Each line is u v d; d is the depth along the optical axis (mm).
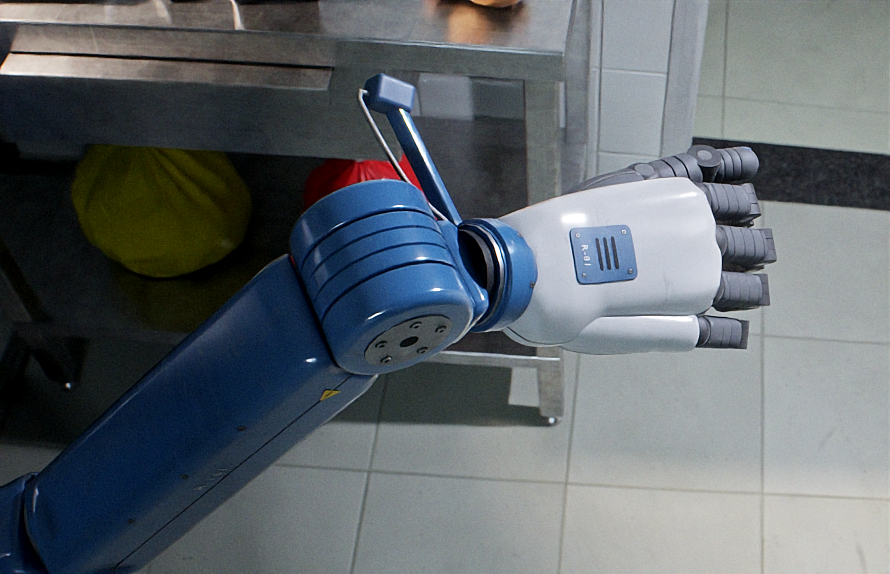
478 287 644
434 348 631
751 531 1815
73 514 638
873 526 1857
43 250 1626
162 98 1190
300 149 1272
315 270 585
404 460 1772
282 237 1719
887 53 2478
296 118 1232
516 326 682
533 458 1815
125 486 623
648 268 719
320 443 1760
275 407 602
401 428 1800
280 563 1643
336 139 1263
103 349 1772
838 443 1930
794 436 1922
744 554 1791
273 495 1698
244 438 614
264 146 1264
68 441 1675
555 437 1842
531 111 1282
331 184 1561
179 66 1140
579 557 1740
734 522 1818
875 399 1990
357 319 570
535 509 1769
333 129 1250
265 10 1136
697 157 796
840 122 2337
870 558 1825
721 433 1901
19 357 1693
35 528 642
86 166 1510
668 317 734
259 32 1120
